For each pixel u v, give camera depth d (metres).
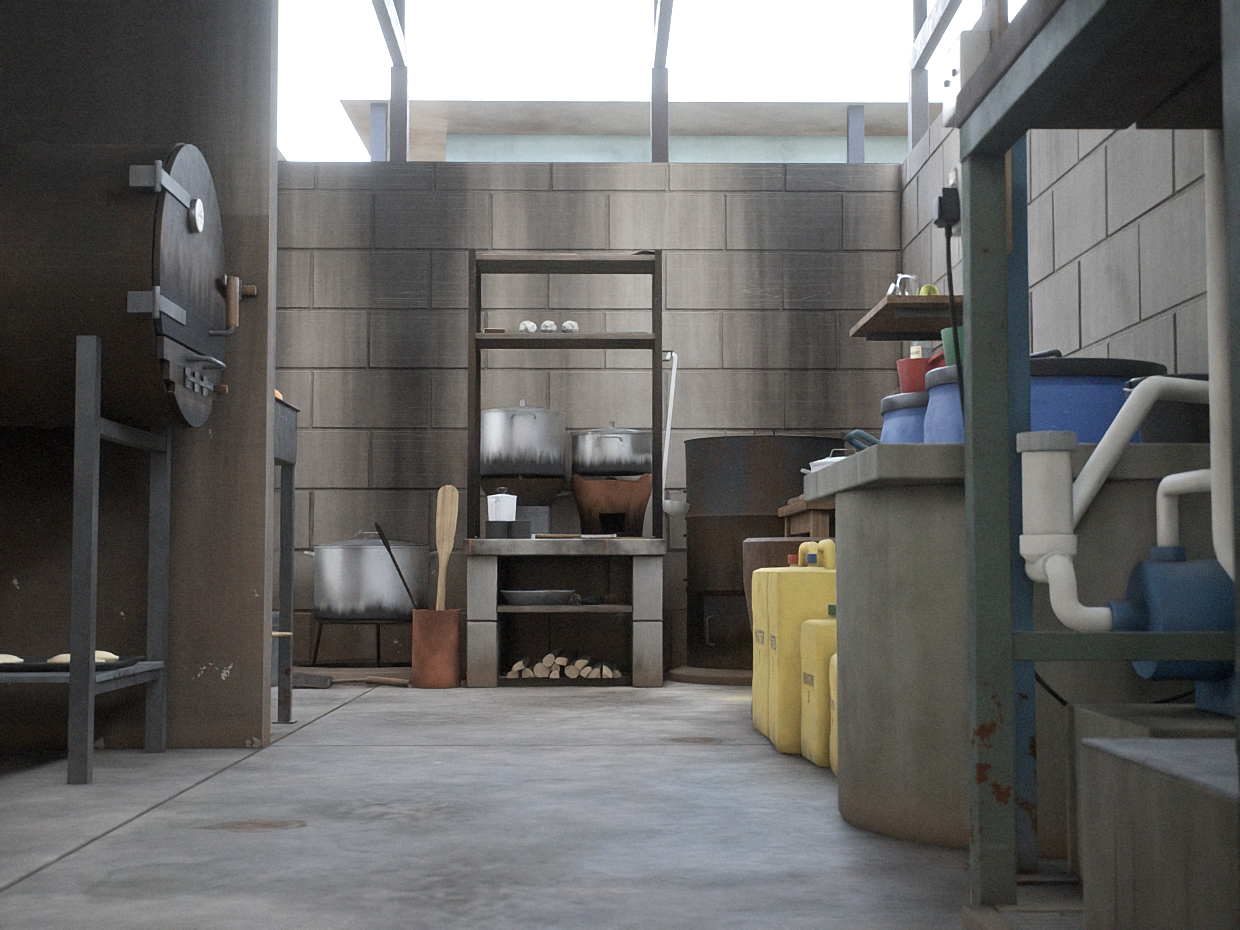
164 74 3.844
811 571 3.639
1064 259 4.355
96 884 2.136
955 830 2.393
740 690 5.532
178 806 2.835
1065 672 2.323
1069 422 3.222
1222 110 1.782
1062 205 4.370
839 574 2.692
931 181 6.064
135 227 3.207
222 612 3.770
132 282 3.195
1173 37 1.538
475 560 5.687
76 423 3.174
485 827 2.598
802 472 5.495
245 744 3.752
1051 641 1.783
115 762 3.485
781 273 6.627
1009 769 1.769
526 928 1.868
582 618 6.524
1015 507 2.199
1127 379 3.266
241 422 3.797
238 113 3.842
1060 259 4.392
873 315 5.143
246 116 3.841
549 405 6.576
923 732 2.440
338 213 6.605
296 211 6.603
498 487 6.185
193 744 3.750
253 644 3.766
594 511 6.227
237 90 3.845
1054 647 1.783
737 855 2.344
